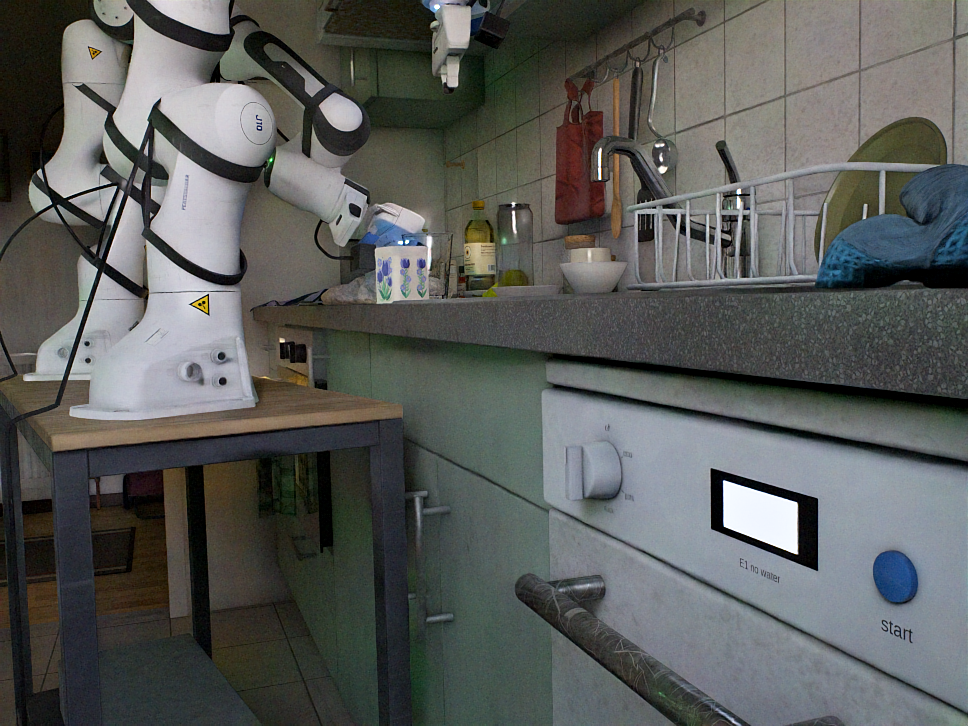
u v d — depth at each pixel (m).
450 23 1.459
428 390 1.116
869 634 0.407
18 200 4.008
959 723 0.368
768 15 1.353
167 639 1.791
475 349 0.943
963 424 0.361
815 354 0.396
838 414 0.427
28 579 3.067
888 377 0.357
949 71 1.053
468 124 2.642
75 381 1.558
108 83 1.579
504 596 0.896
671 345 0.507
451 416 1.032
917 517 0.377
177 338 1.053
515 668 0.877
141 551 3.405
